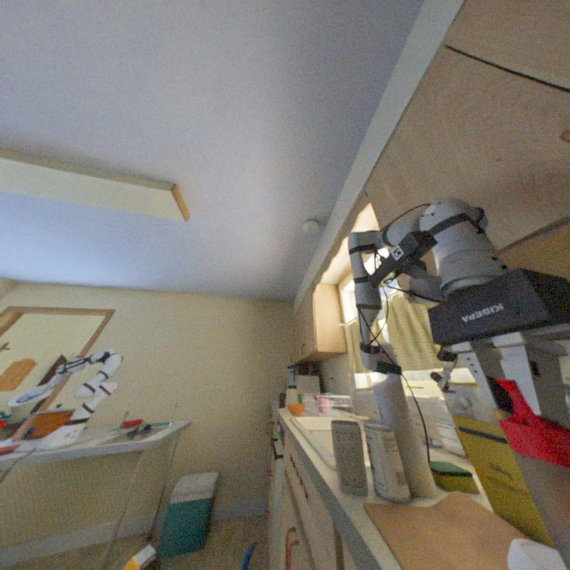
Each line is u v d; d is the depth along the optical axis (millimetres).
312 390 2146
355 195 1127
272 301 3267
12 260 2297
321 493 477
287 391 1908
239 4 765
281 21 790
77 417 1623
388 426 495
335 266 1761
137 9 792
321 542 500
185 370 2499
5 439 2792
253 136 1107
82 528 1816
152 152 1205
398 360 1088
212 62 881
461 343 250
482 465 371
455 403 415
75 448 1429
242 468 2119
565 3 388
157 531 1838
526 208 376
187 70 905
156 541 1736
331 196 1437
